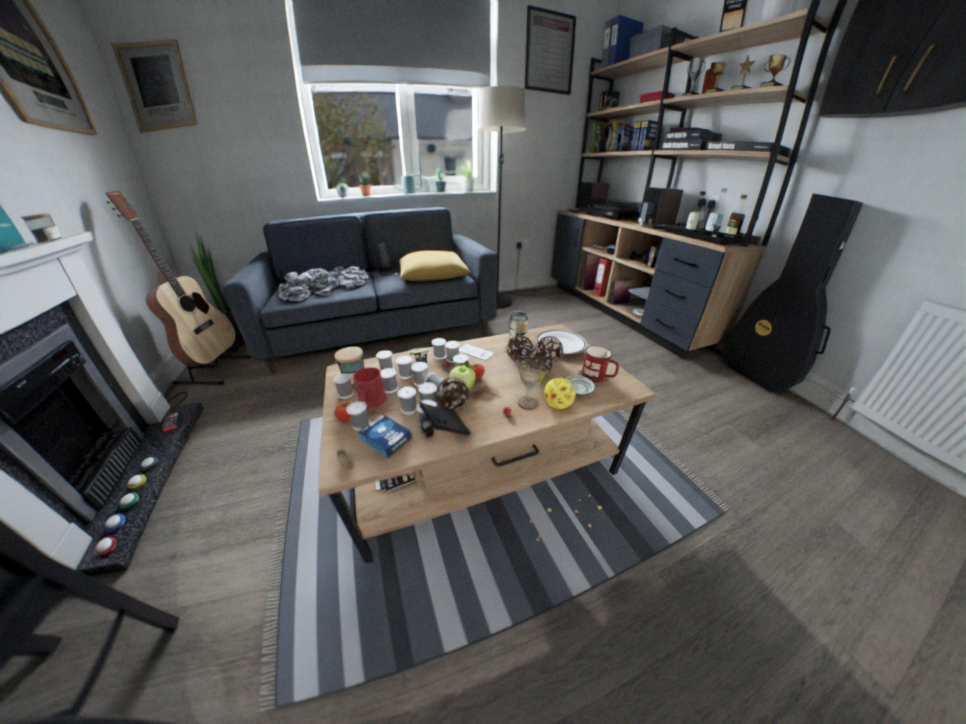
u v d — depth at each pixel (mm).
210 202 1839
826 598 724
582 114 2375
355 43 1709
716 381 1702
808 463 1165
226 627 717
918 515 888
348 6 1585
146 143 1529
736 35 1234
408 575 870
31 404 734
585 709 599
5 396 663
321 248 1934
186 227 1853
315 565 883
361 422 805
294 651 686
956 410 895
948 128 830
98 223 1243
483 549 940
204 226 1894
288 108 1738
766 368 1603
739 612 739
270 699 594
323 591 821
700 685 610
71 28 1081
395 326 1881
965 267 862
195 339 1587
